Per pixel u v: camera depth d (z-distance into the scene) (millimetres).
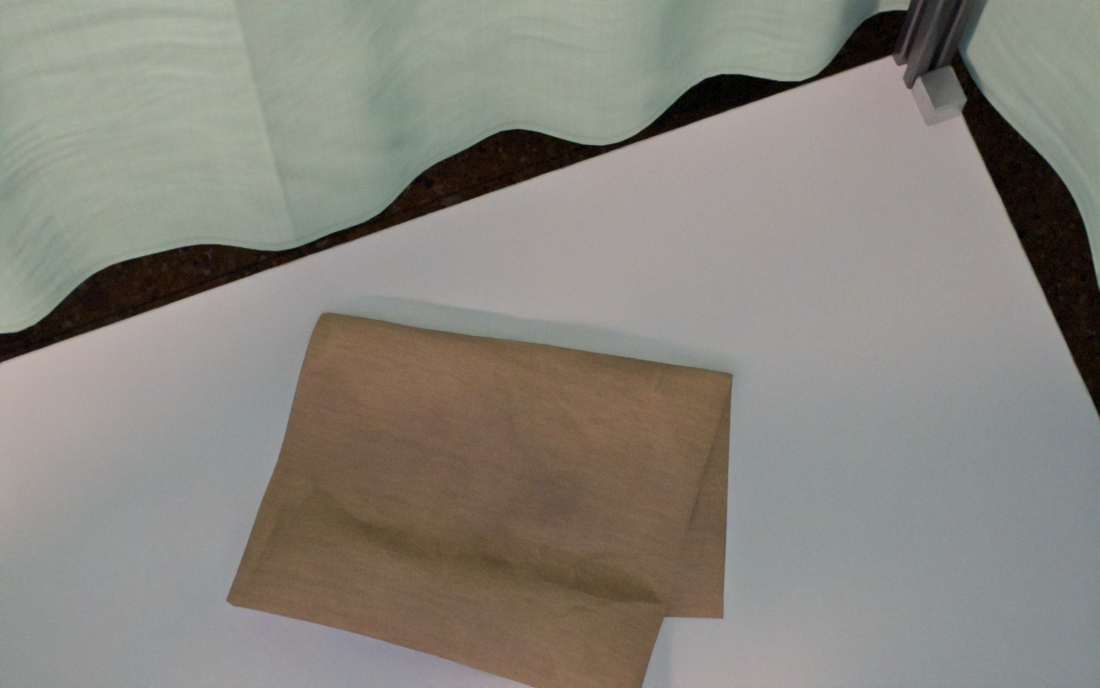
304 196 1038
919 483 1059
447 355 1050
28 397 1065
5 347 1995
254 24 871
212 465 1057
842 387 1072
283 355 1072
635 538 1043
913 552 1050
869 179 1102
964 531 1053
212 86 914
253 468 1056
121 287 2021
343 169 1028
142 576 1041
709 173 1102
